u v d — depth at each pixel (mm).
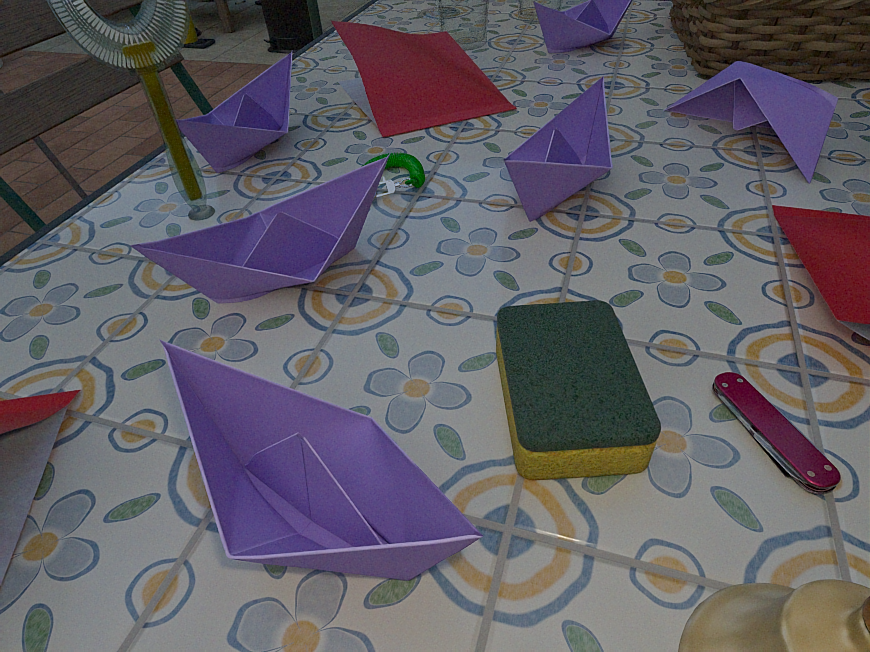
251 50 3239
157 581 247
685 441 285
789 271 379
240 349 352
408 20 870
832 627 166
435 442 293
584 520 257
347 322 365
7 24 769
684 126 549
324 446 280
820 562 238
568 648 219
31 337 371
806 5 554
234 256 395
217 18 3800
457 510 200
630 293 371
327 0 3999
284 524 259
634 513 258
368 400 316
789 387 307
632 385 272
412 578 242
